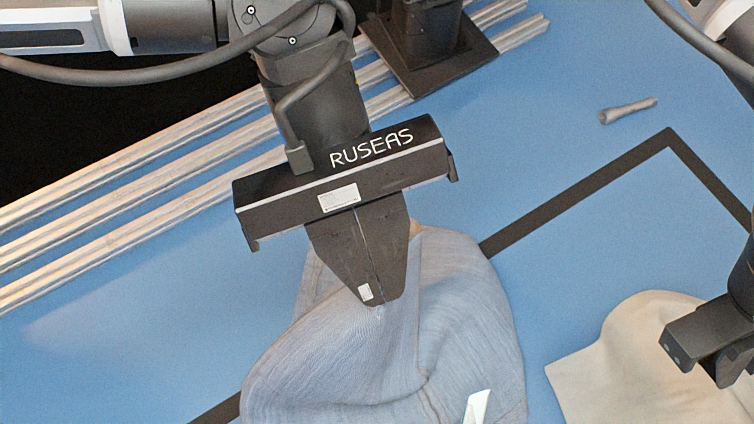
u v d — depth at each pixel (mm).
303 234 717
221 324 671
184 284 689
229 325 671
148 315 674
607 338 648
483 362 649
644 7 870
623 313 682
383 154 362
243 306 680
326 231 433
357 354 515
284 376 547
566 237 722
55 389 640
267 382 562
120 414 631
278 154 740
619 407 633
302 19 360
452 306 636
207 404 637
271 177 370
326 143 396
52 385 641
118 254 697
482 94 803
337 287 544
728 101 807
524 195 744
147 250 705
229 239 712
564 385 641
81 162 1597
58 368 648
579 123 788
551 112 794
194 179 743
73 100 1674
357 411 634
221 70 1725
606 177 756
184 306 679
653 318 660
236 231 717
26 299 670
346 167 361
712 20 337
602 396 626
